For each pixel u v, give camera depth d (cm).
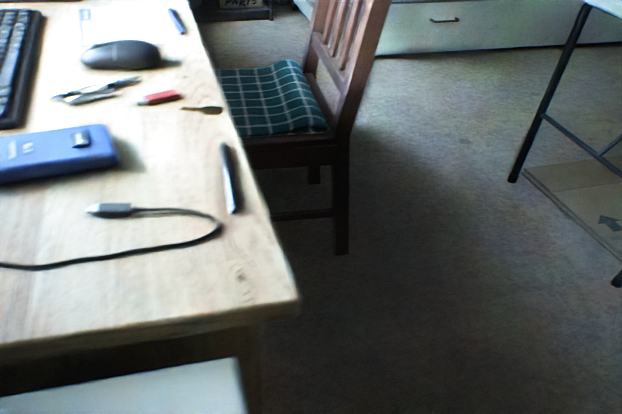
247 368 54.1
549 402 116.5
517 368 123.1
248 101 130.1
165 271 47.3
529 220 166.7
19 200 54.4
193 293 45.4
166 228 51.9
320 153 122.4
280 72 139.9
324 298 137.7
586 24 273.8
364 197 172.7
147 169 59.6
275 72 141.0
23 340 41.0
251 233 51.8
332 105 222.3
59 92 73.3
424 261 150.1
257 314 45.2
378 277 144.4
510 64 264.3
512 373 122.0
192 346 48.9
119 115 69.0
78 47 85.8
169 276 46.8
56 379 47.6
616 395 118.5
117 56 77.7
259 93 133.6
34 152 57.4
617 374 122.9
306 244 153.7
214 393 40.6
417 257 151.3
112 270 47.1
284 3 322.0
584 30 276.2
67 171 57.4
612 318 136.2
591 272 149.3
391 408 113.8
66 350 42.6
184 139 65.0
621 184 180.4
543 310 137.4
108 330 42.2
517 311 136.8
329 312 134.0
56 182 57.0
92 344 42.8
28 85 74.6
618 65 268.9
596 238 158.9
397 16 245.7
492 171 187.8
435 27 254.5
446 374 121.1
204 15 290.8
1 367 44.5
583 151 201.1
